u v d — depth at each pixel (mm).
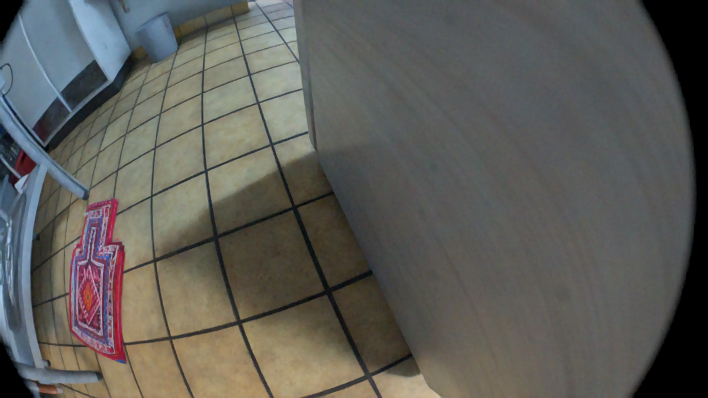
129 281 405
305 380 337
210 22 1123
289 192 530
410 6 86
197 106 691
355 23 141
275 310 407
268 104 673
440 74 94
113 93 823
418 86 114
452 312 159
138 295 392
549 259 63
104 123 719
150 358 318
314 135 474
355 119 223
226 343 365
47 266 358
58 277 354
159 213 499
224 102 690
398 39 110
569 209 51
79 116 736
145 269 426
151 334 350
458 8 63
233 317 394
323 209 507
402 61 117
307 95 384
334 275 440
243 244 469
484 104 77
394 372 342
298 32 282
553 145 52
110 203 495
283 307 411
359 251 463
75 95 618
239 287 424
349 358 360
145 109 720
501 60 59
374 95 167
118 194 527
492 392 108
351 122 237
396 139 163
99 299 348
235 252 460
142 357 314
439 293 175
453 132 104
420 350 275
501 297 98
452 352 174
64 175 391
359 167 268
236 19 1132
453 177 117
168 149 602
